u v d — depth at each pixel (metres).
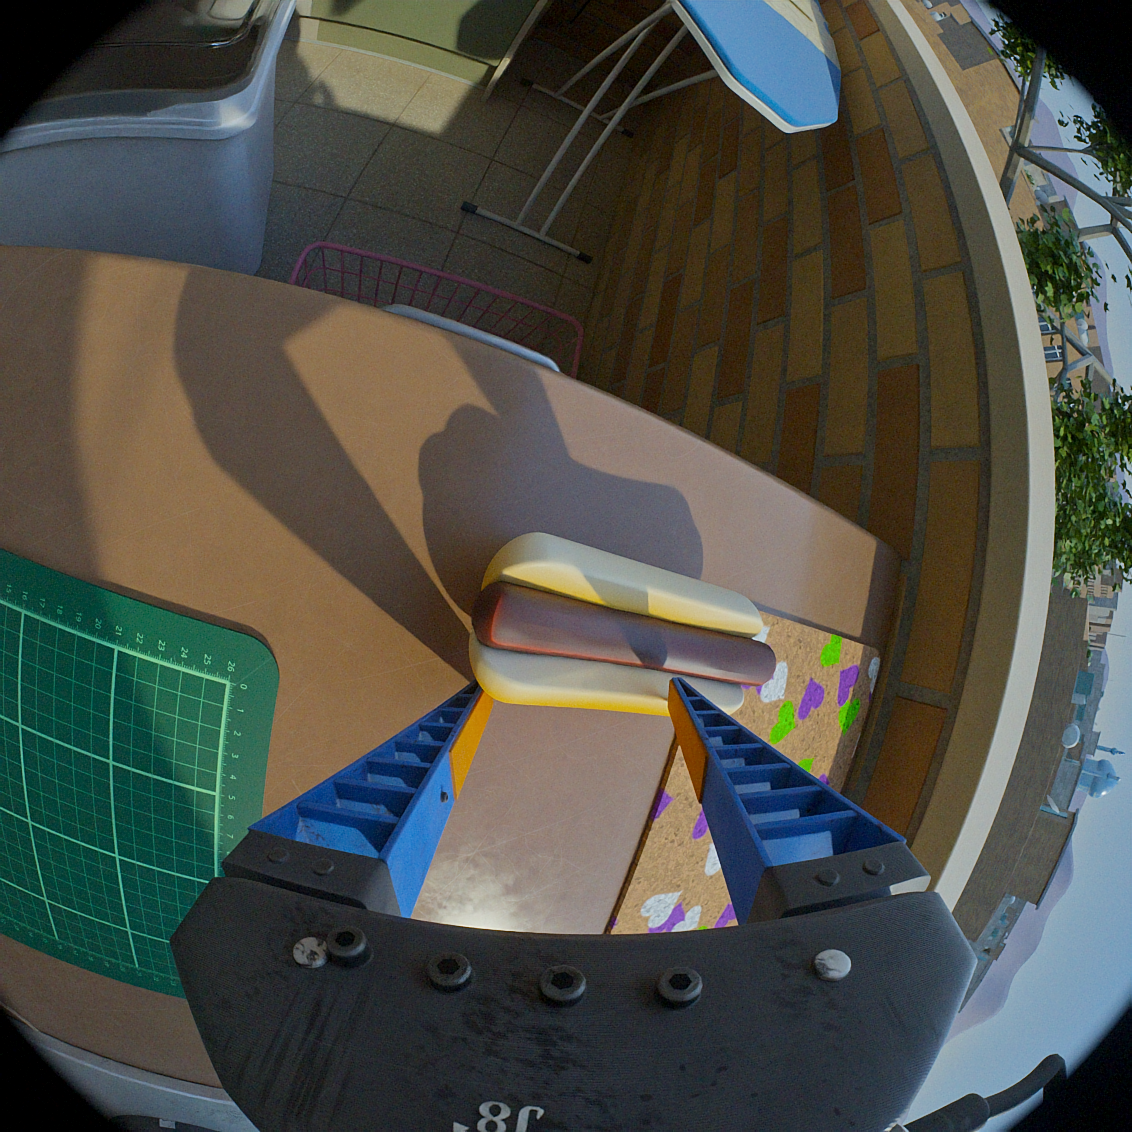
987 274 0.287
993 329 0.290
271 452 0.155
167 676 0.139
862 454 0.444
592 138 1.117
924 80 0.289
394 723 0.185
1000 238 0.280
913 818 0.315
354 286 0.902
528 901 0.222
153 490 0.135
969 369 0.328
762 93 0.296
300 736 0.168
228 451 0.147
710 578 0.254
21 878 0.093
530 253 1.080
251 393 0.149
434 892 0.198
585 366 1.113
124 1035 0.106
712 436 0.666
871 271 0.438
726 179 0.718
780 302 0.573
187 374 0.135
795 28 0.336
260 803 0.158
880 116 0.390
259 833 0.080
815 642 0.301
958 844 0.264
